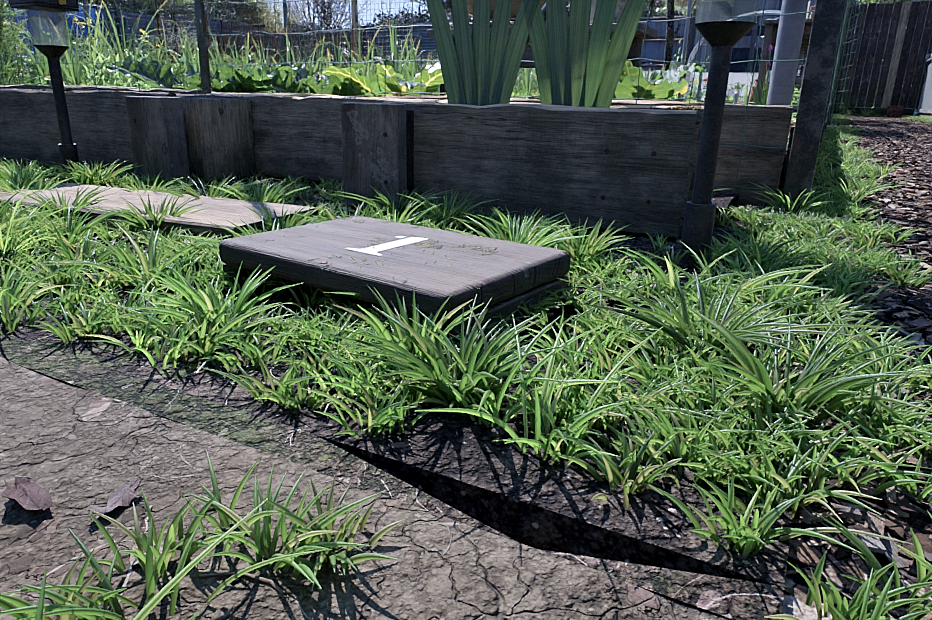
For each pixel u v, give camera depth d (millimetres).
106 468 361
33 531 312
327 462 364
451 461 366
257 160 1574
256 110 1535
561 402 404
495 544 300
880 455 348
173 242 813
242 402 433
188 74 2193
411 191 1154
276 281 639
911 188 1626
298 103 1471
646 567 287
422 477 360
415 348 464
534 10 1084
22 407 424
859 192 1327
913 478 351
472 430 400
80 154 1599
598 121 976
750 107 1233
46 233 832
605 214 1007
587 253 770
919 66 10934
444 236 691
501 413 423
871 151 2858
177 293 620
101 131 1537
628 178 976
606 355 477
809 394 410
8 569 286
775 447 346
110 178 1336
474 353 415
